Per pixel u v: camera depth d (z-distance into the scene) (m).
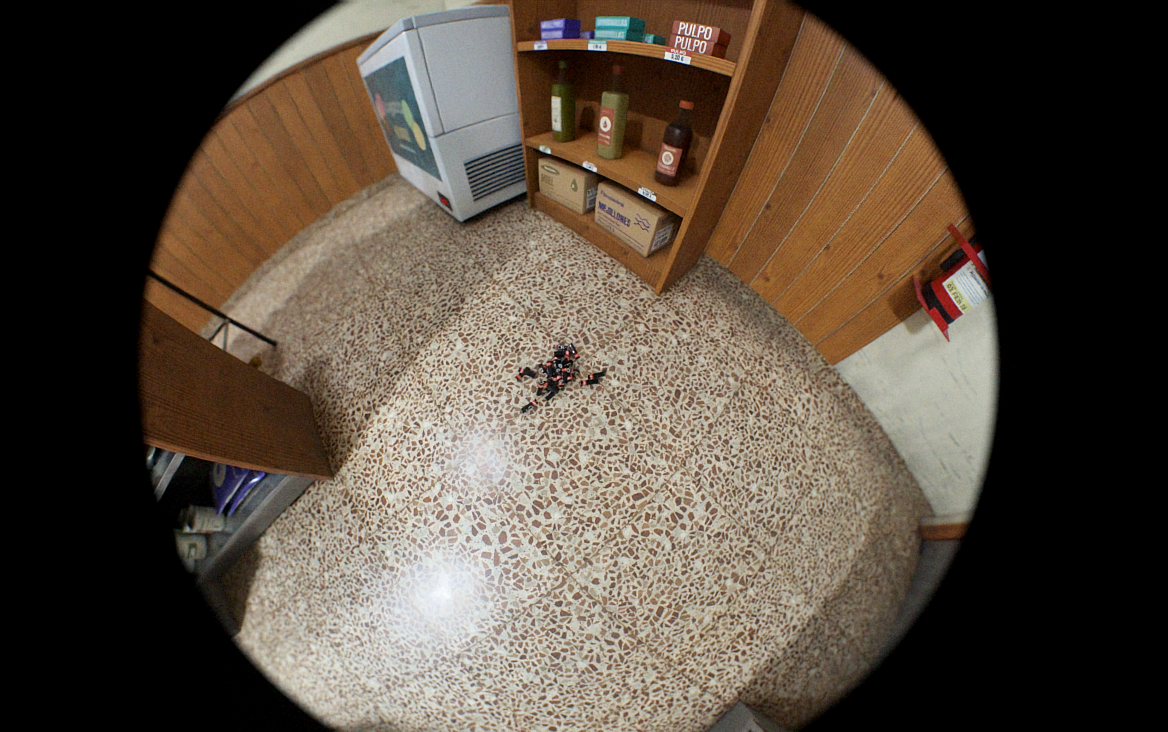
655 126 0.638
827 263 0.516
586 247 0.965
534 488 0.605
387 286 0.893
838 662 0.287
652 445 0.651
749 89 0.279
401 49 0.363
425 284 0.889
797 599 0.431
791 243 0.578
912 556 0.385
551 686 0.376
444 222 1.064
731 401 0.700
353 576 0.465
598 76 0.606
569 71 0.626
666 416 0.684
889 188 0.264
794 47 0.210
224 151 0.405
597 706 0.345
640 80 0.537
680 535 0.549
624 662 0.406
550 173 0.883
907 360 0.413
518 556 0.532
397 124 0.768
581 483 0.611
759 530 0.538
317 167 0.883
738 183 0.591
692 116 0.531
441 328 0.802
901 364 0.435
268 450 0.391
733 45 0.296
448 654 0.401
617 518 0.574
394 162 1.215
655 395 0.710
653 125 0.640
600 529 0.563
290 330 0.816
